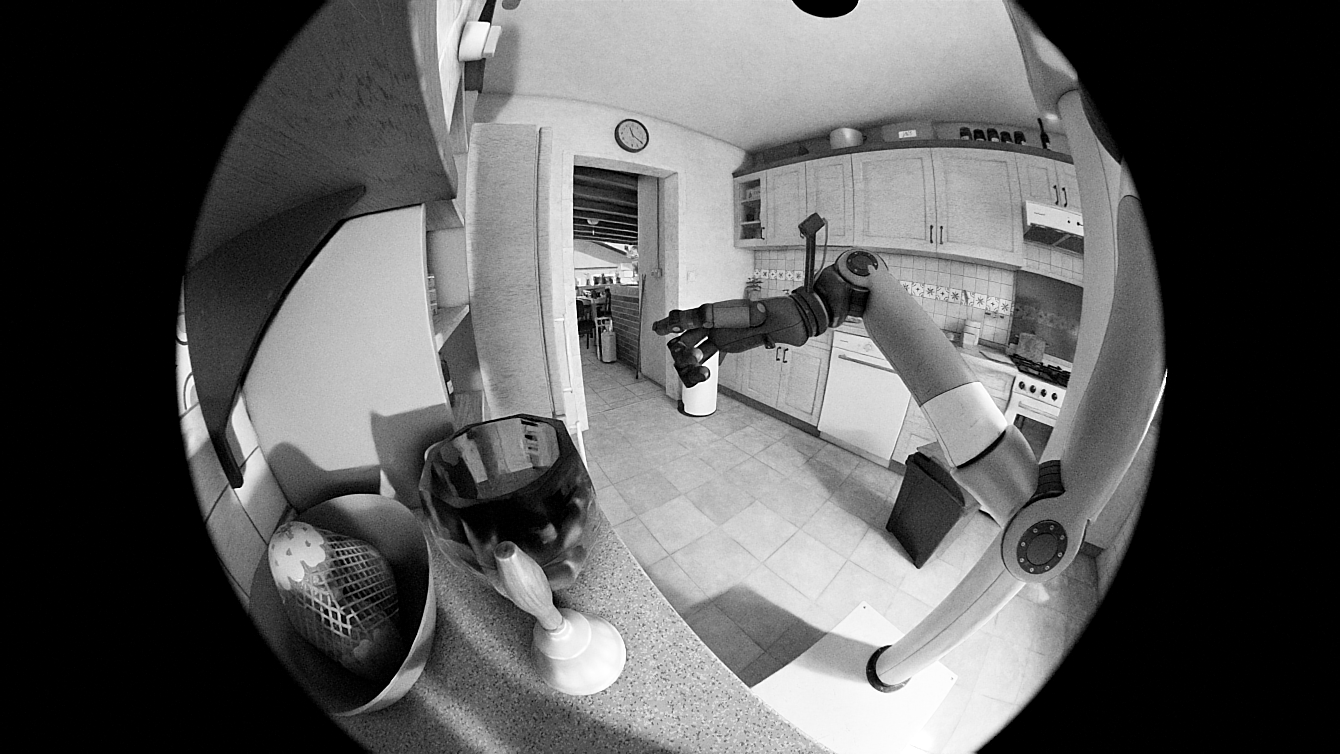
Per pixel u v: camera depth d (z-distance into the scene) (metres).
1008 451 0.132
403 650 0.081
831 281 0.296
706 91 1.435
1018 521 0.099
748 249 2.757
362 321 0.207
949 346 0.209
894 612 0.641
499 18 0.540
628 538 1.209
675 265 2.356
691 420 2.347
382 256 0.207
